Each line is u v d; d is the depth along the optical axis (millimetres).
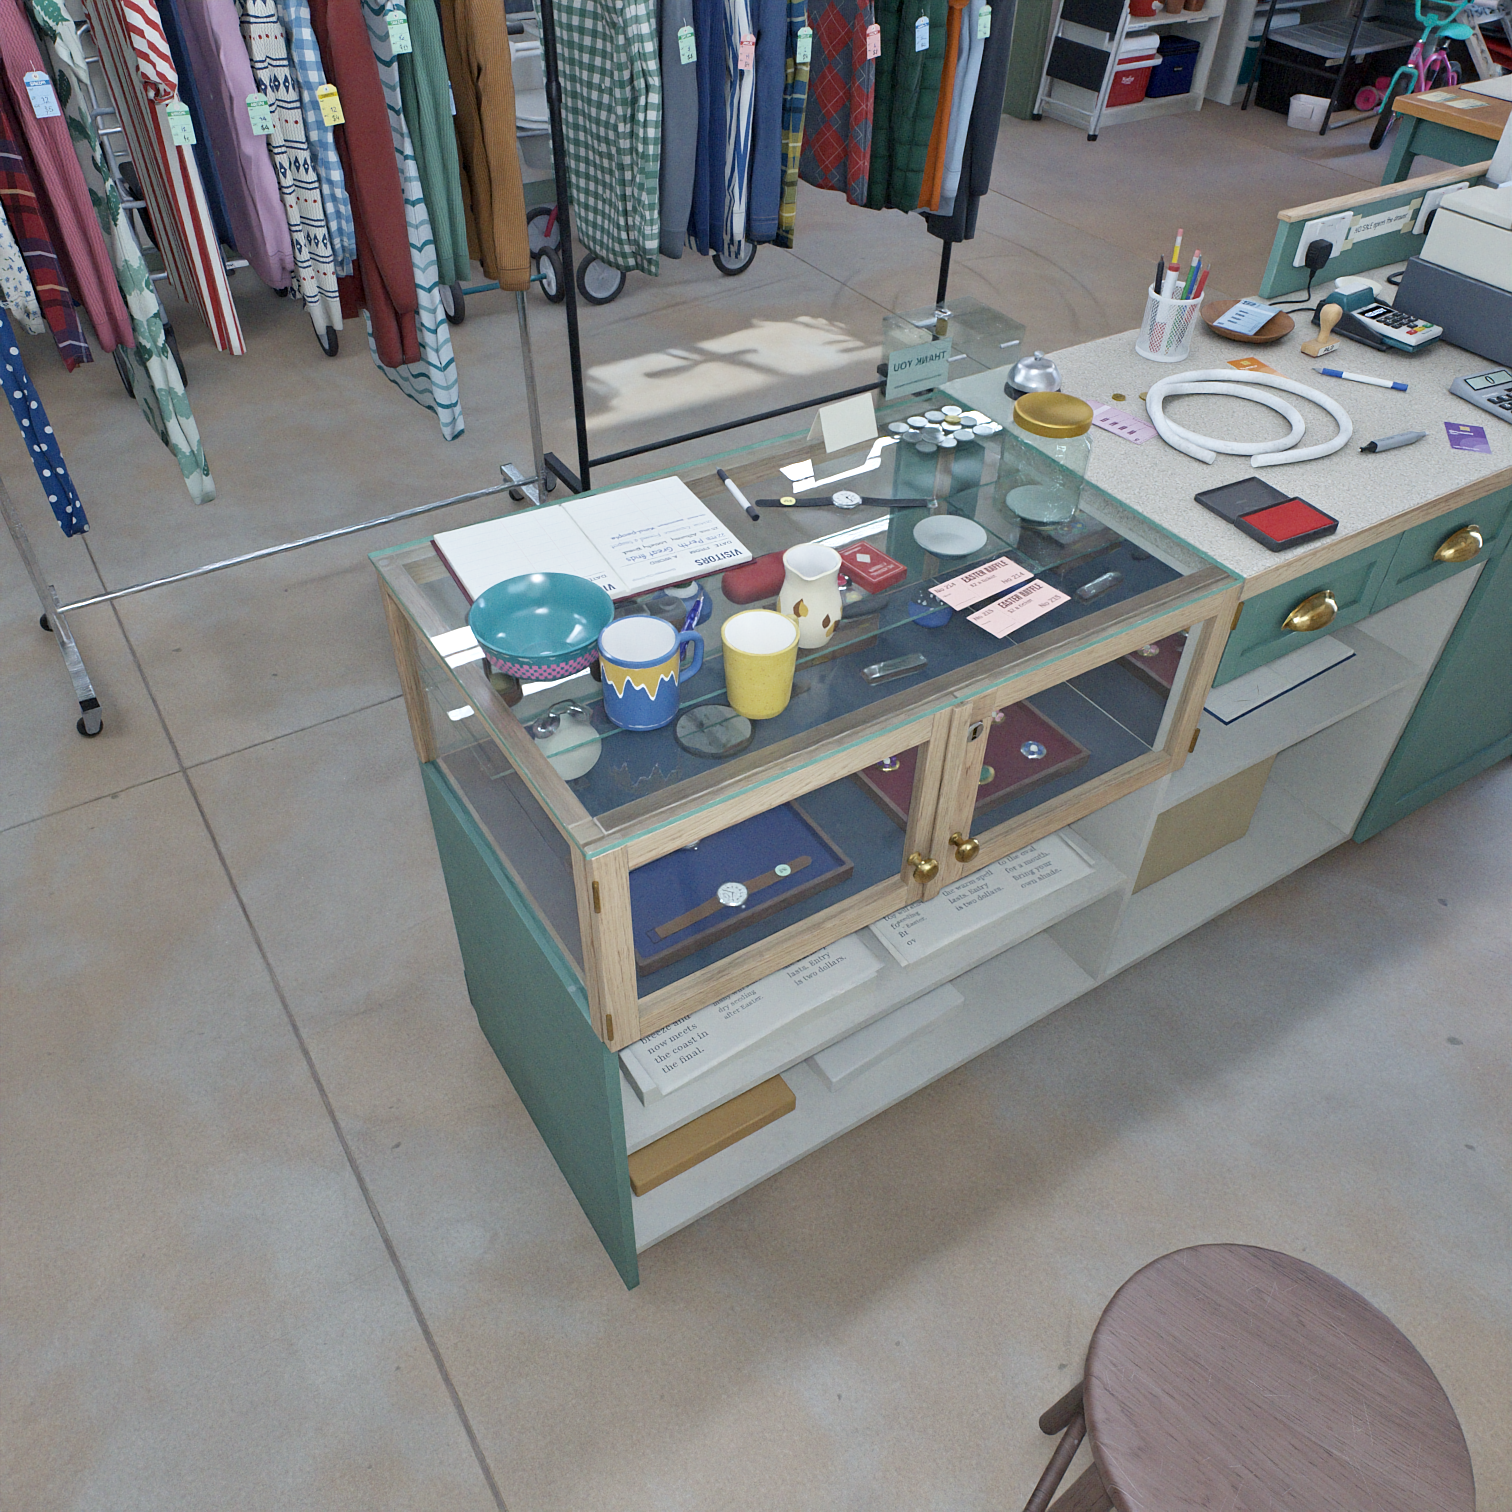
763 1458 1587
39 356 3916
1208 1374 1044
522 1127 1931
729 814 1198
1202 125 6228
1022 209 5204
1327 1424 1017
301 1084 1978
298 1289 1733
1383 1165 1921
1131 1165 1910
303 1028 2057
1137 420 1773
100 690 2696
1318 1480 985
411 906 2261
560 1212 1828
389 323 2435
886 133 2864
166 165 2109
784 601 1323
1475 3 5593
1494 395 1838
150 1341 1675
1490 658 2142
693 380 3911
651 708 1219
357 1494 1544
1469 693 2187
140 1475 1554
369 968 2154
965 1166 1901
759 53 2508
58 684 2708
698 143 2551
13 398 2147
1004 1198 1864
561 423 3673
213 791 2471
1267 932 2269
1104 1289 1763
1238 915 2298
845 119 2815
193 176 2092
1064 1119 1967
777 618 1249
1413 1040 2098
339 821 2418
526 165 4979
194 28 2105
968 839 1441
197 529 3188
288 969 2147
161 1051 2017
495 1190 1852
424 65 2186
